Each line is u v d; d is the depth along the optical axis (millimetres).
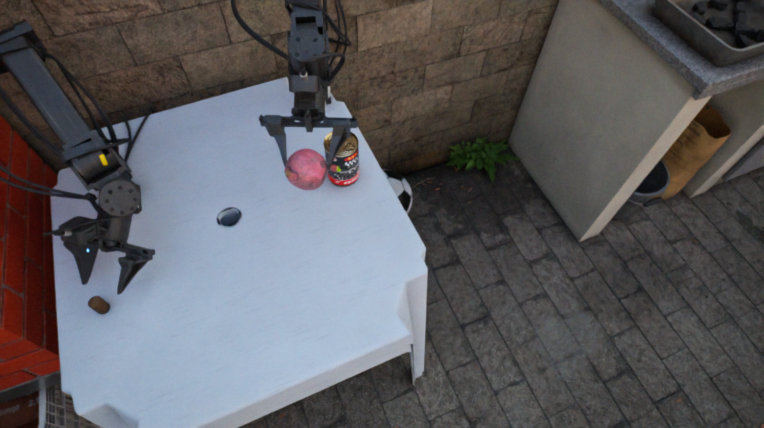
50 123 750
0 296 855
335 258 924
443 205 1923
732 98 1656
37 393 1232
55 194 762
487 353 1582
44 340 954
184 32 1117
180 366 799
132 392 772
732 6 1292
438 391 1508
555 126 1747
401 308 885
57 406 1120
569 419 1467
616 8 1286
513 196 1957
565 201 1835
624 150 1453
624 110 1402
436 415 1467
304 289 885
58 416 1112
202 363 803
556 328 1636
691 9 1276
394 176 1727
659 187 1764
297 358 812
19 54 730
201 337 828
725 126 1670
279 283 891
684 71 1149
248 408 780
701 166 1787
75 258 826
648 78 1282
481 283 1728
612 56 1379
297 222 969
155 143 1083
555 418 1468
